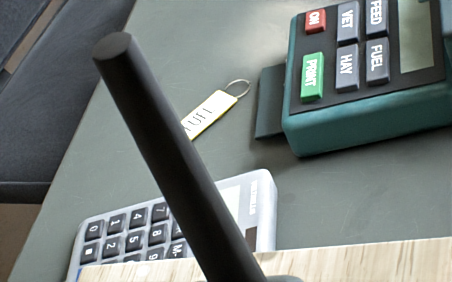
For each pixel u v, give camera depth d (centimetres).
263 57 87.3
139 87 21.3
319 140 74.9
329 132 74.4
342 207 71.7
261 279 24.9
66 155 87.2
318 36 80.0
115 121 88.2
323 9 81.5
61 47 157.3
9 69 254.8
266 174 73.7
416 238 67.4
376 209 70.4
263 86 82.7
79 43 155.8
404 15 78.0
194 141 82.5
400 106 72.4
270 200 72.4
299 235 71.2
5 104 151.6
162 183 22.8
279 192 75.0
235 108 83.7
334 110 73.6
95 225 76.9
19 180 139.8
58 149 139.9
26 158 141.1
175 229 73.0
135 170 82.5
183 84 88.6
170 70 90.7
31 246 80.4
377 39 76.3
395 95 72.4
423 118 72.8
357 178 73.2
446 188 69.6
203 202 23.1
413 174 71.6
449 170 70.6
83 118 90.2
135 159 83.5
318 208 72.4
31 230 81.8
